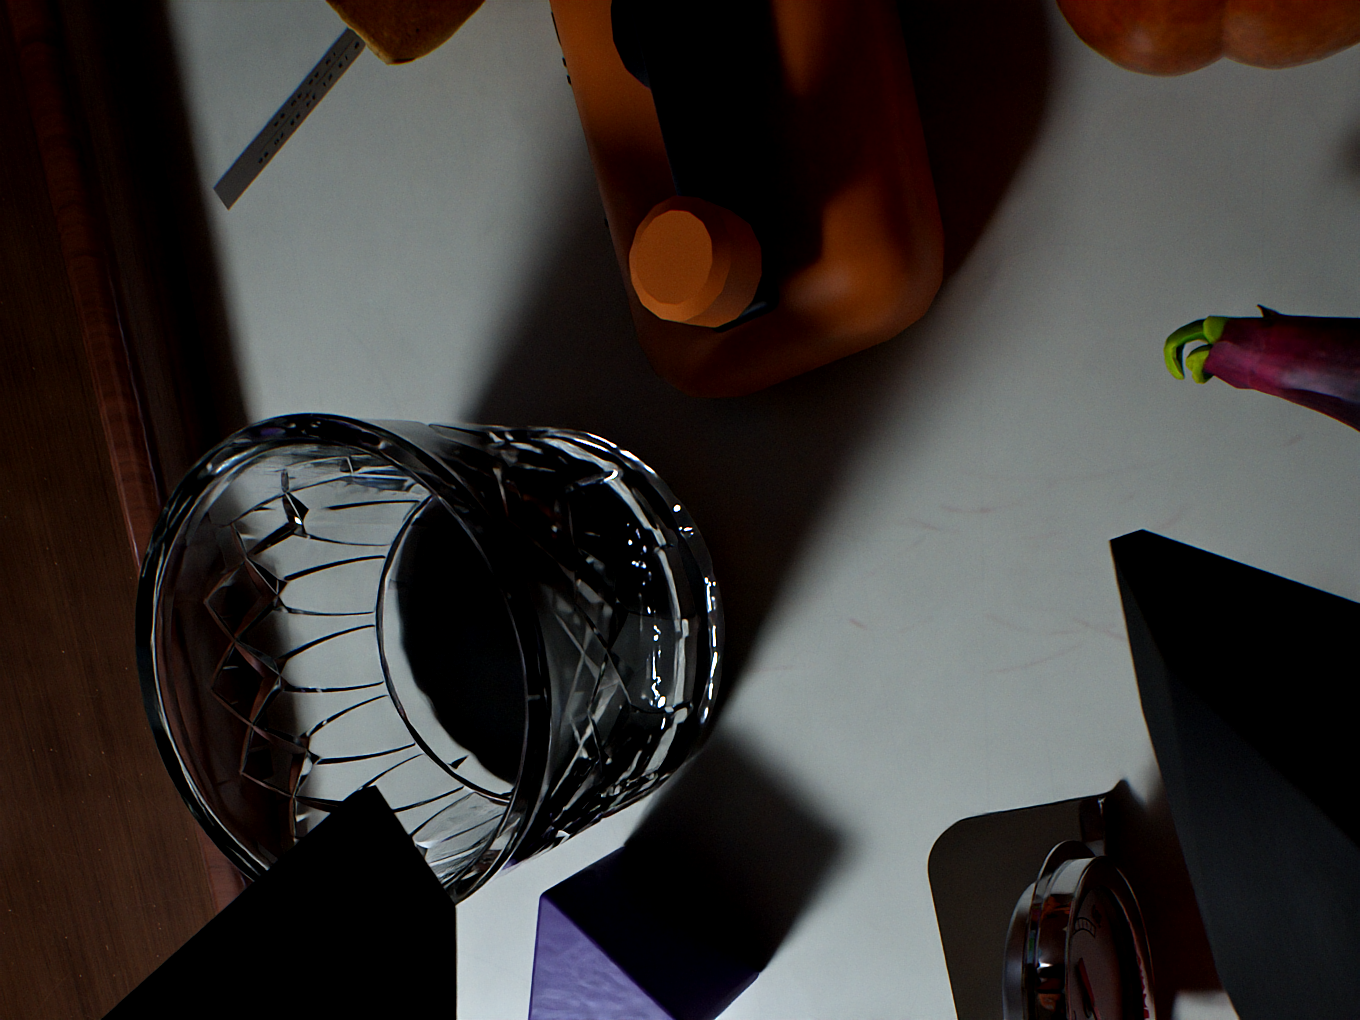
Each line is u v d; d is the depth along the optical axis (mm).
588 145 227
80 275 288
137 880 1424
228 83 284
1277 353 186
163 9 285
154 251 296
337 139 278
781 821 287
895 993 289
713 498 269
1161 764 66
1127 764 252
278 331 299
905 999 288
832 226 210
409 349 287
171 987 64
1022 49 221
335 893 71
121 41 286
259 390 307
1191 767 53
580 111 226
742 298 199
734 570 272
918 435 248
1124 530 239
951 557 253
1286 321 186
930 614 258
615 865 295
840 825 281
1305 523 226
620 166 222
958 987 281
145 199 293
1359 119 205
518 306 273
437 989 79
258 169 257
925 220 215
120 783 1386
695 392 238
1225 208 216
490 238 271
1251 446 226
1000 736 261
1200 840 56
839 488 258
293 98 245
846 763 276
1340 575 227
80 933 1492
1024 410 239
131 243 290
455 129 267
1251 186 214
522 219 267
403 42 239
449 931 83
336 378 297
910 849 276
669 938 287
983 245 233
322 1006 68
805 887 290
